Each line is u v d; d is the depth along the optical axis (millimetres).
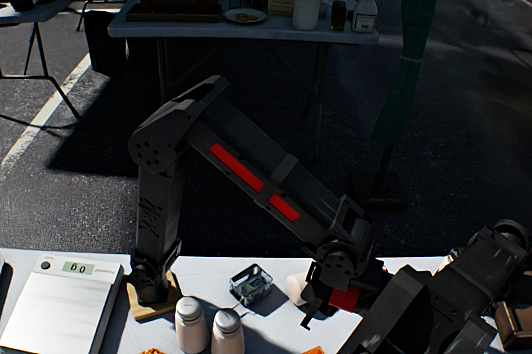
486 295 332
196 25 1790
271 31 1795
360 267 482
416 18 1551
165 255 653
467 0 5336
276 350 707
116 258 830
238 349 659
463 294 319
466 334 273
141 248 642
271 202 480
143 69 3047
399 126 1876
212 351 676
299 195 465
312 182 488
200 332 661
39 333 649
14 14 1913
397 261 872
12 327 650
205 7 1816
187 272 819
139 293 726
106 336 700
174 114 432
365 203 2049
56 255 821
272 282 815
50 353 625
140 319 732
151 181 536
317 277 548
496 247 442
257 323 745
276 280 819
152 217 581
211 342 678
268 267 842
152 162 488
